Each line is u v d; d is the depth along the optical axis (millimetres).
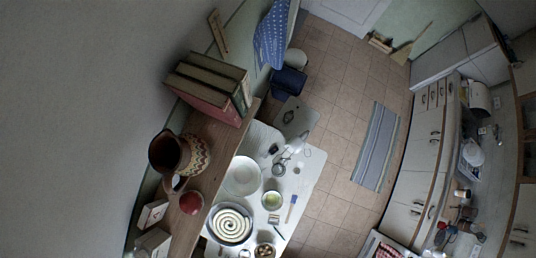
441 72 1337
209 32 398
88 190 208
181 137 343
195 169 362
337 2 1724
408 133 1879
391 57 2044
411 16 1399
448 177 983
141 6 181
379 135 1884
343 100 1940
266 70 1337
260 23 671
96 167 220
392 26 1716
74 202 176
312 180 1078
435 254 847
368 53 2048
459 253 787
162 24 244
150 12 204
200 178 479
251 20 599
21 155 77
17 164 71
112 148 251
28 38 53
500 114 776
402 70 2032
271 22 709
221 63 333
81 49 127
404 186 1550
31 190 92
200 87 300
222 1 368
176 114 437
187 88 299
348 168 1833
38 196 104
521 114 437
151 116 338
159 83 319
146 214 360
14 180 66
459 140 1019
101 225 253
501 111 764
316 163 1094
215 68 331
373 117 1913
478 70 919
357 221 1747
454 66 1138
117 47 182
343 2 1678
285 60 1601
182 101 439
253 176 1069
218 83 314
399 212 1446
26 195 83
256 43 772
